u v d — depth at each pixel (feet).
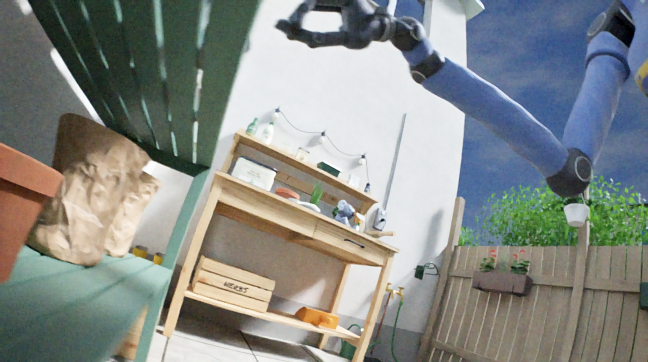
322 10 1.297
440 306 7.664
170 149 2.421
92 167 1.097
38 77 1.077
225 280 4.320
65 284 0.803
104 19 0.816
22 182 0.479
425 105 8.201
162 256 4.904
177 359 3.035
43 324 0.517
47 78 1.163
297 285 6.238
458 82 1.497
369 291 7.017
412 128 7.862
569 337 3.823
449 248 7.870
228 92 1.262
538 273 5.142
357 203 6.925
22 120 1.109
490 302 6.148
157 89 1.371
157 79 1.263
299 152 5.844
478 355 5.783
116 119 1.979
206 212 3.925
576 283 4.046
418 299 7.741
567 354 3.729
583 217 3.718
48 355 0.384
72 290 0.785
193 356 3.333
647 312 2.582
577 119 1.364
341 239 4.817
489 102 1.455
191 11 0.760
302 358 5.029
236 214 5.562
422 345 7.462
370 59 7.348
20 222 0.528
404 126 7.656
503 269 5.678
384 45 7.636
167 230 5.178
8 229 0.492
